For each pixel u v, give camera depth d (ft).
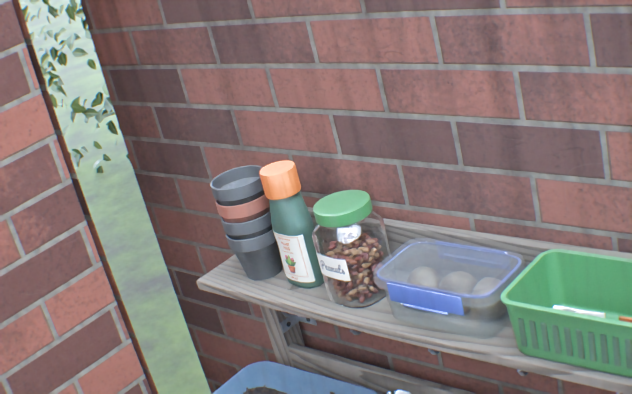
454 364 4.734
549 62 3.555
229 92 4.975
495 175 3.999
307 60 4.465
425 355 4.859
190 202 5.712
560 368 3.478
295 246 4.514
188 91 5.218
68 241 4.553
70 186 4.535
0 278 4.273
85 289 4.653
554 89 3.596
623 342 3.222
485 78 3.803
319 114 4.579
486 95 3.840
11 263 4.314
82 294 4.641
